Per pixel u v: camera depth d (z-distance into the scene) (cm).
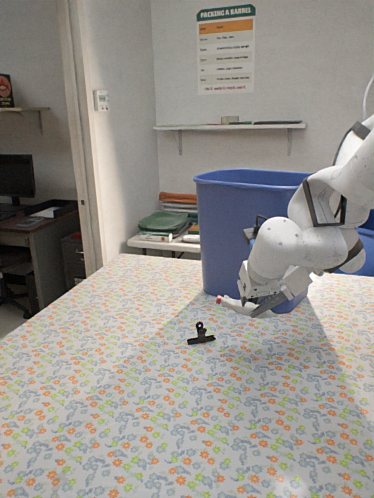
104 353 102.6
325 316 117.2
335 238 68.0
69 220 302.3
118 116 227.8
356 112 233.3
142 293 135.4
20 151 321.4
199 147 271.0
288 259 68.9
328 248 67.3
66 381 92.4
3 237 275.6
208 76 255.0
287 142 251.1
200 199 122.6
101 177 216.2
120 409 83.3
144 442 74.8
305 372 93.0
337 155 82.3
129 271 154.2
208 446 73.5
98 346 105.8
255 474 67.7
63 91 292.6
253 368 95.0
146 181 268.8
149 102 263.5
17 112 311.3
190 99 263.4
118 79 224.6
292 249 67.3
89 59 197.4
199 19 246.7
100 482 67.1
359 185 56.5
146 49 253.5
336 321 114.3
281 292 92.2
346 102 233.5
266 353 100.6
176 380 91.6
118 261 164.7
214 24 244.7
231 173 138.9
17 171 303.9
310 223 70.0
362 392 86.0
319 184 68.3
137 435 76.5
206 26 246.5
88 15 193.7
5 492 65.8
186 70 258.6
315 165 249.6
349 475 66.9
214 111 260.5
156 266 158.3
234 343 105.2
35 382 92.4
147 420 80.1
